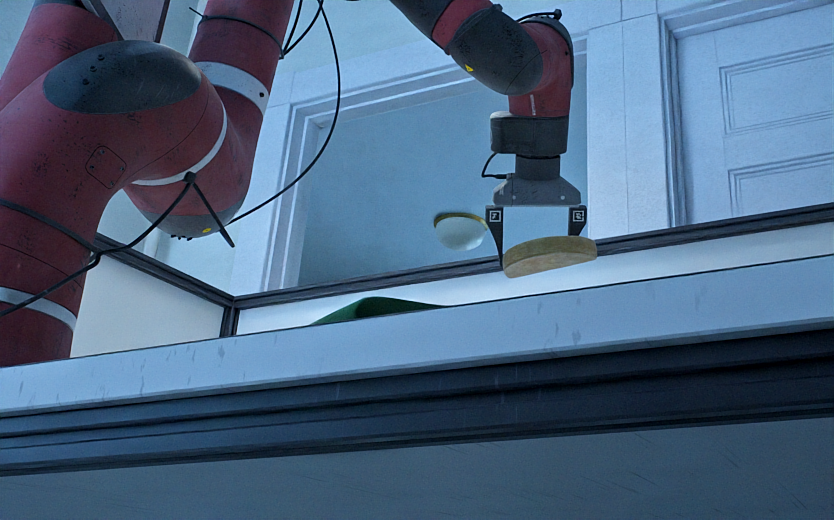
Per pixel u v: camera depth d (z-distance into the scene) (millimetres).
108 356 489
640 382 377
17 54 810
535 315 392
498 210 1183
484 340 397
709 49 2280
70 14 835
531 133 1133
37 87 758
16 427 511
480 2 994
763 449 592
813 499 825
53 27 824
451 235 4899
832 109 2083
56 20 828
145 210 938
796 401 342
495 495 822
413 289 2043
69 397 489
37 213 724
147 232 811
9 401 507
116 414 483
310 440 425
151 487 795
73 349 1795
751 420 368
